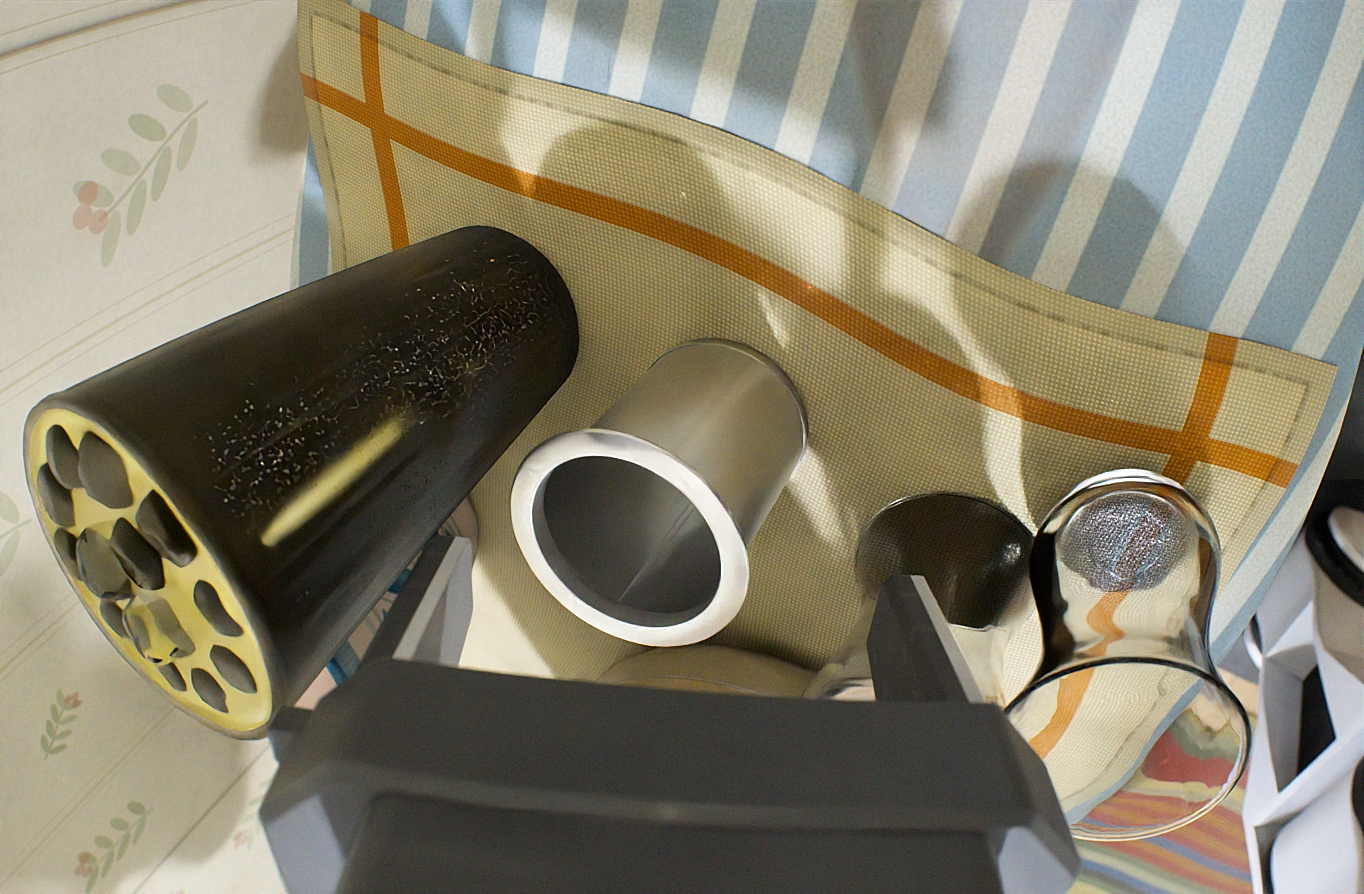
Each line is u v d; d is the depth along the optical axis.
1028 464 0.236
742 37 0.209
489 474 0.321
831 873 0.098
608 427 0.214
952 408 0.238
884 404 0.246
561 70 0.232
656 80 0.224
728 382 0.234
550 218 0.257
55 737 0.368
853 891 0.096
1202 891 1.418
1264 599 0.805
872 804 0.106
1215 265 0.188
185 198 0.340
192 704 0.187
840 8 0.196
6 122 0.231
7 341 0.273
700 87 0.220
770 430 0.233
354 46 0.251
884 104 0.204
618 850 0.100
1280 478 0.203
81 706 0.384
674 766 0.110
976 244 0.213
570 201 0.252
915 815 0.105
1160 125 0.178
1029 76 0.186
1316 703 0.665
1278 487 0.205
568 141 0.242
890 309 0.230
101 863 0.430
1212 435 0.208
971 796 0.108
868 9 0.193
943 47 0.191
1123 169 0.188
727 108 0.221
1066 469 0.232
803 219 0.228
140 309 0.342
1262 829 0.614
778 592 0.294
